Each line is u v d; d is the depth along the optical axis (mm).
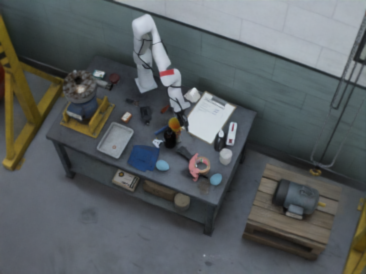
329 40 2769
